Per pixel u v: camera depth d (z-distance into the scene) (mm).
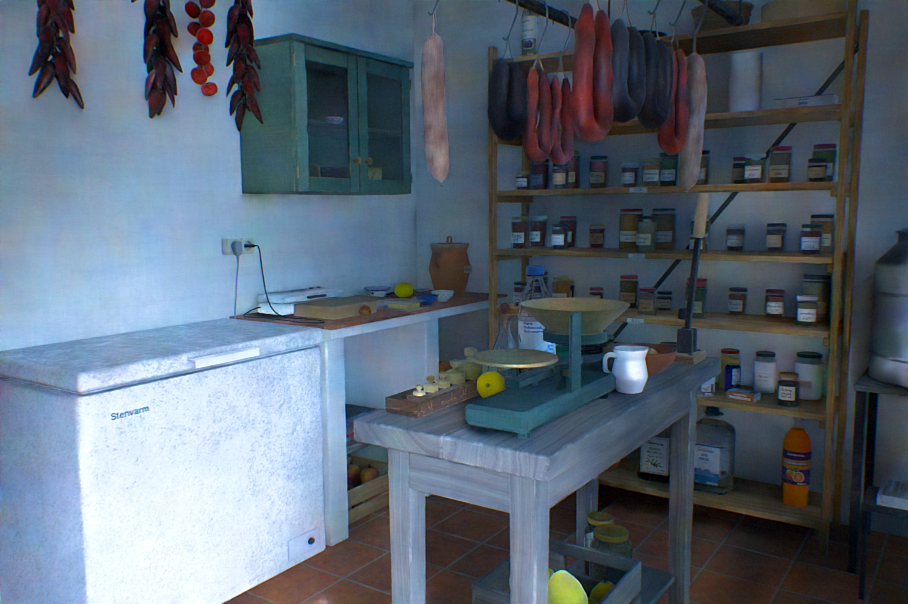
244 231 3189
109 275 2709
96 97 2633
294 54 2912
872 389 2593
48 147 2510
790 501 2971
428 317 3319
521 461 1285
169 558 2265
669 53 1515
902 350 2566
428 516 3215
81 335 2639
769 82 3091
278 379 2573
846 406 3026
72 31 2182
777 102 2871
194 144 2964
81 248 2620
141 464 2168
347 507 2990
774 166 2989
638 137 3413
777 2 2757
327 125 3097
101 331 2698
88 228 2636
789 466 2955
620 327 3531
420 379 3386
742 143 3172
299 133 2961
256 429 2508
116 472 2107
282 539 2634
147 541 2200
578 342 1481
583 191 3200
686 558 2089
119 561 2132
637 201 3446
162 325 2896
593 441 1402
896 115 2861
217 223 3074
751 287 3210
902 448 2962
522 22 3412
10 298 2441
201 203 3006
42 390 2106
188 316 2989
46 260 2526
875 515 3039
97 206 2658
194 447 2312
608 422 1461
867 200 2941
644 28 3350
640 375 1657
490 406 1377
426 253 4131
